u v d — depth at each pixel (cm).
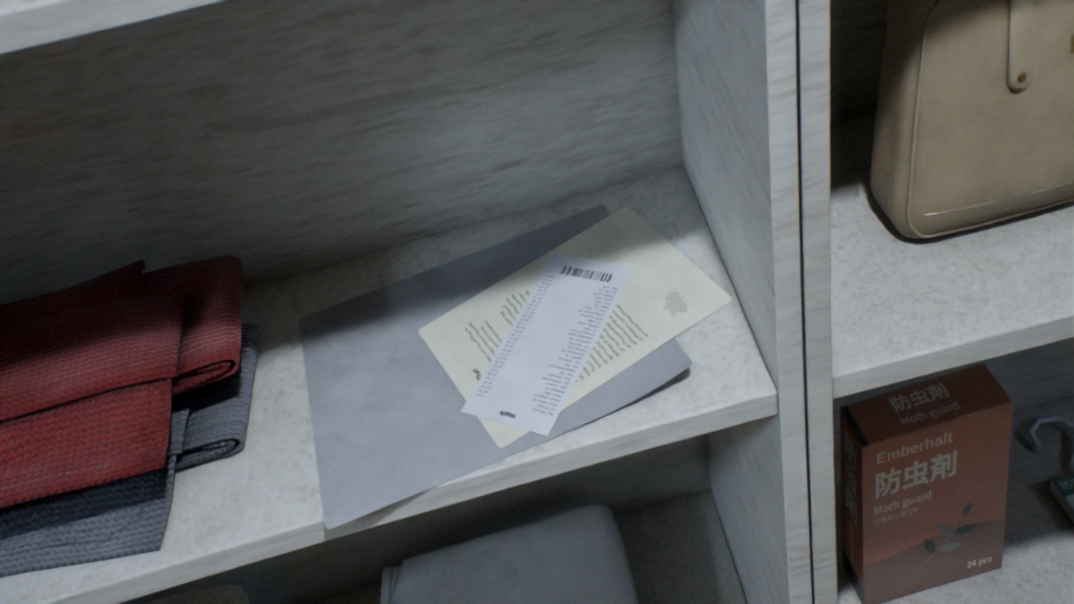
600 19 91.6
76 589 77.3
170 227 95.2
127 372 81.6
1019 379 115.5
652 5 91.7
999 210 83.2
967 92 78.6
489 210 98.4
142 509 80.5
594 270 90.3
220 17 87.5
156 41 87.8
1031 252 82.3
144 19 59.9
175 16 87.1
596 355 83.2
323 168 94.5
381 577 116.8
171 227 95.2
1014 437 114.7
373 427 82.5
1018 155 80.8
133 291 89.1
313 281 97.3
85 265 95.8
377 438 81.6
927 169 81.3
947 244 84.6
